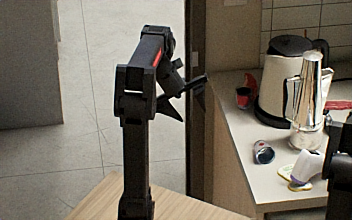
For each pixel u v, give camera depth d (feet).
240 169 7.601
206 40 8.291
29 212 11.328
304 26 8.346
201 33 8.194
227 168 8.263
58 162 12.237
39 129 12.930
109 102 13.535
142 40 6.463
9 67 12.375
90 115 13.233
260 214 7.071
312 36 8.424
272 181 7.036
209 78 8.539
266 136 7.568
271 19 8.245
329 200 5.509
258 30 8.320
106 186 7.238
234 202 8.056
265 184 7.004
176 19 15.864
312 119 7.177
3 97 12.637
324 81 7.089
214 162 9.020
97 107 13.418
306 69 6.973
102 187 7.227
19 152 12.447
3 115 12.809
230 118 7.809
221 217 6.891
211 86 8.451
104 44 15.101
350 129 5.465
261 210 6.849
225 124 7.865
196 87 6.928
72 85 13.970
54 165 12.178
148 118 6.040
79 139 12.703
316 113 7.164
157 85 13.944
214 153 8.964
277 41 7.520
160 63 6.770
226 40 8.326
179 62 7.120
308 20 8.316
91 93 13.761
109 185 7.248
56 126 12.992
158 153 12.393
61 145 12.581
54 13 14.157
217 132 8.649
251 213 7.291
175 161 12.229
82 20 15.868
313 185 6.987
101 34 15.409
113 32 15.467
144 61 6.120
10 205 11.452
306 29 8.369
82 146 12.555
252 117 7.819
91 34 15.412
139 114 6.014
